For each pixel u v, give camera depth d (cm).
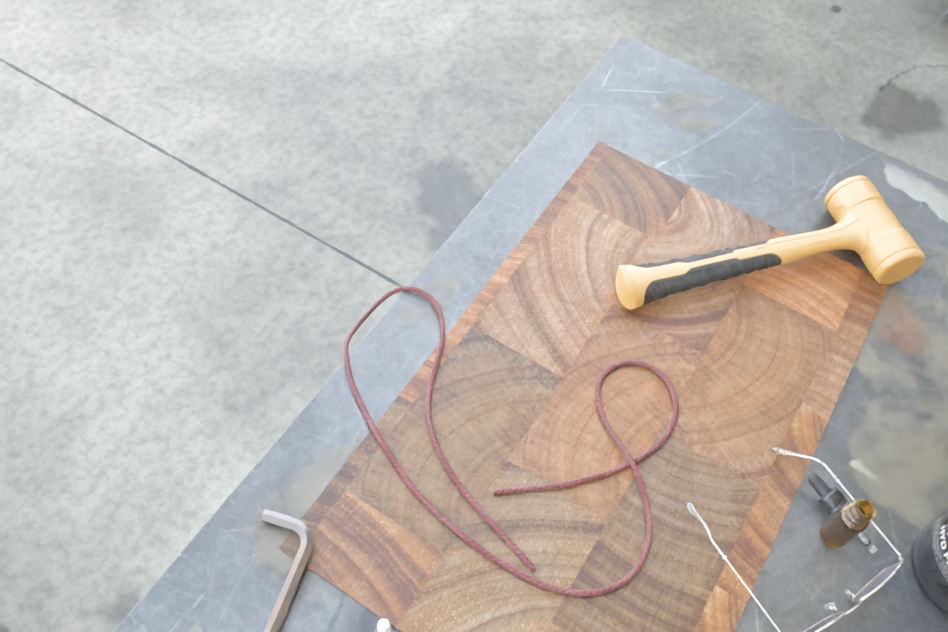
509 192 95.3
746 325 87.8
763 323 88.1
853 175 100.6
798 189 98.7
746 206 96.8
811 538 76.3
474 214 93.3
